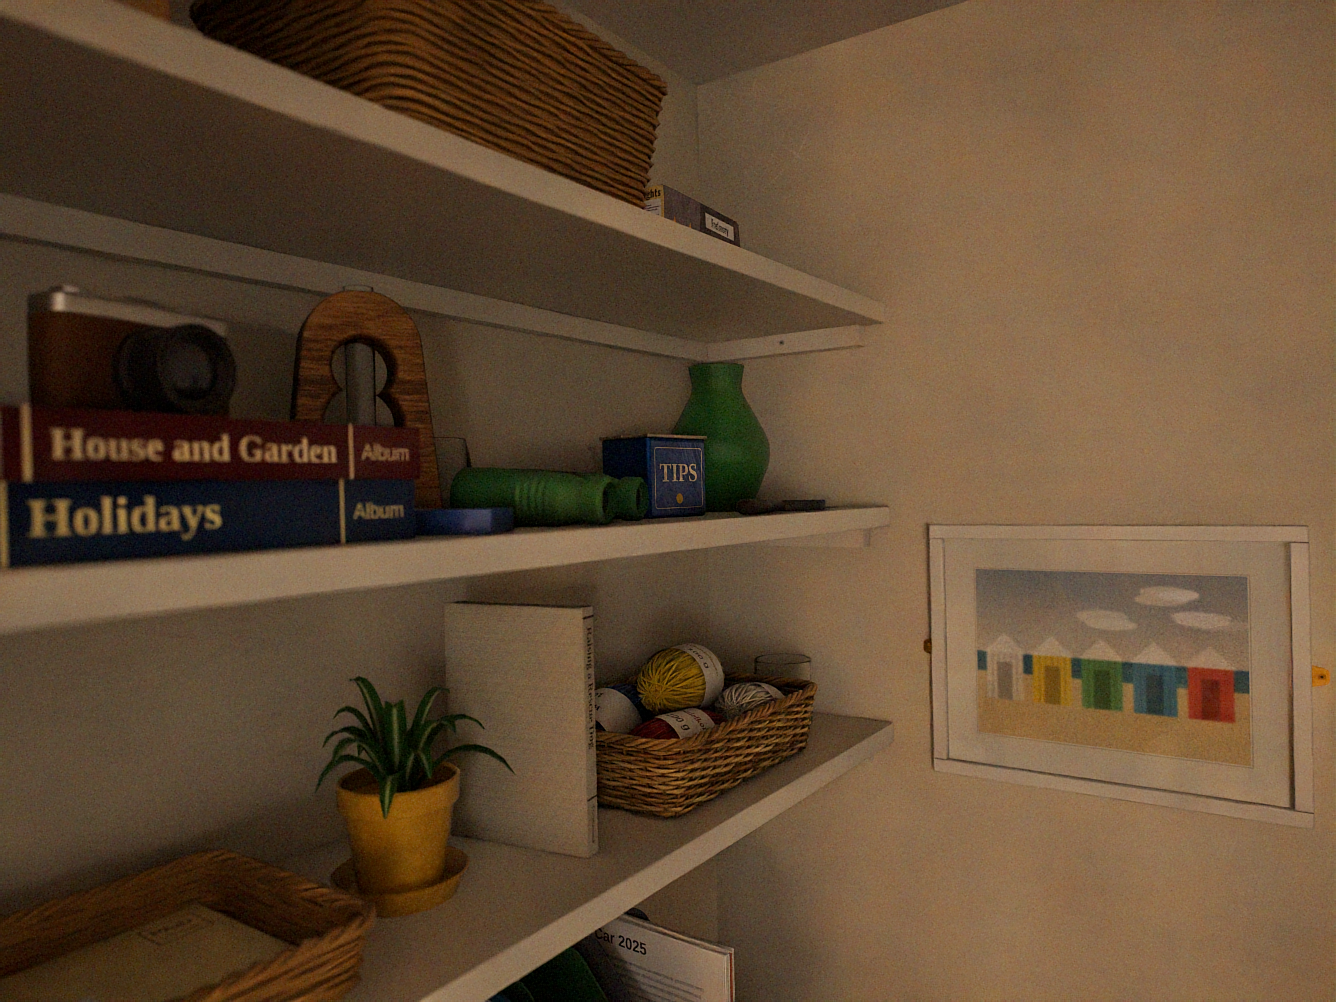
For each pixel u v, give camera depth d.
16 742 0.684
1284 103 1.027
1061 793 1.173
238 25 0.720
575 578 1.202
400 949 0.680
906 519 1.281
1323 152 1.008
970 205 1.224
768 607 1.406
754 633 1.420
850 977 1.341
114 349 0.591
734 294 1.074
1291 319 1.027
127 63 0.474
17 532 0.453
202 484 0.529
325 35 0.672
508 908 0.743
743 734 1.013
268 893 0.699
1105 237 1.132
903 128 1.273
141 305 0.610
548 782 0.855
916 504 1.273
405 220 0.755
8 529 0.450
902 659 1.288
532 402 1.141
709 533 0.909
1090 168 1.140
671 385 1.388
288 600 0.867
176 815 0.779
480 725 0.820
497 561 0.674
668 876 0.843
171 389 0.581
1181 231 1.086
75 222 0.703
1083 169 1.145
